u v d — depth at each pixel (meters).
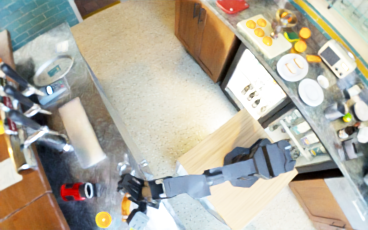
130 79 2.045
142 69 2.094
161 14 2.398
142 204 0.476
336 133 1.005
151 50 2.186
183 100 1.997
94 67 2.076
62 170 0.854
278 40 1.183
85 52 2.142
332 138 0.992
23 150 0.513
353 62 1.001
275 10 1.319
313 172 1.395
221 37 1.437
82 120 0.920
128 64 2.107
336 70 1.102
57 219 0.623
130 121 1.892
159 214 0.823
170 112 1.947
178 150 1.827
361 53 0.976
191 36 1.847
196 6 1.457
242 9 1.273
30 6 1.671
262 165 0.495
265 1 1.348
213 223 1.622
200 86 2.062
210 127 1.919
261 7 1.315
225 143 0.965
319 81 1.107
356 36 0.951
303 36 1.214
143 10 2.413
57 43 1.103
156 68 2.107
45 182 0.679
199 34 1.680
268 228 1.619
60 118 0.940
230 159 0.931
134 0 2.482
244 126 1.000
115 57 2.132
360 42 0.947
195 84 2.066
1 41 0.888
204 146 0.955
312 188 1.347
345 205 1.055
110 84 2.014
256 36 1.177
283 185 0.907
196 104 1.991
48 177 0.836
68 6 1.991
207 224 1.617
